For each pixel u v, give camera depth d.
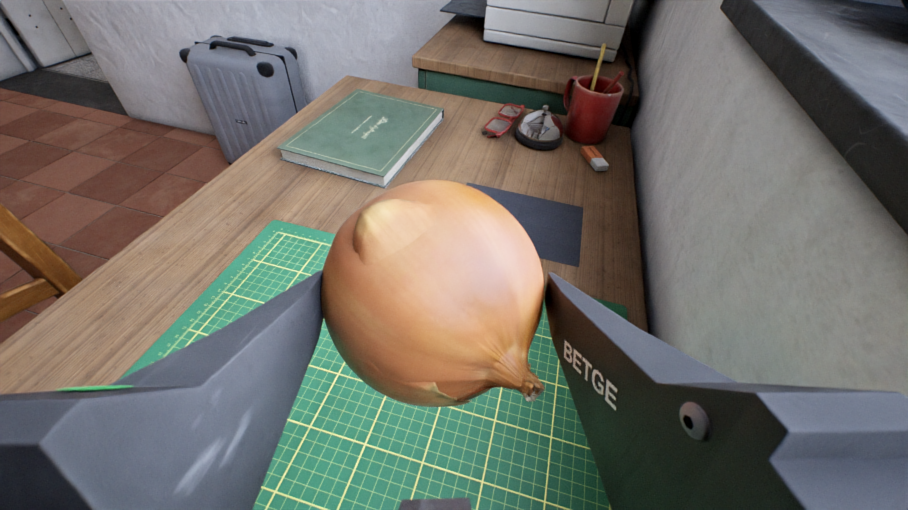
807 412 0.051
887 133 0.187
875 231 0.198
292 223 0.502
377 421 0.333
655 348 0.085
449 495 0.298
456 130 0.704
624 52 0.903
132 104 2.005
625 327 0.094
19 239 0.589
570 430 0.339
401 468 0.309
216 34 1.611
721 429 0.060
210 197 0.526
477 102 0.791
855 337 0.194
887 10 0.380
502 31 0.874
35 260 0.610
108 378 0.346
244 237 0.479
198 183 1.726
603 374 0.093
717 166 0.383
